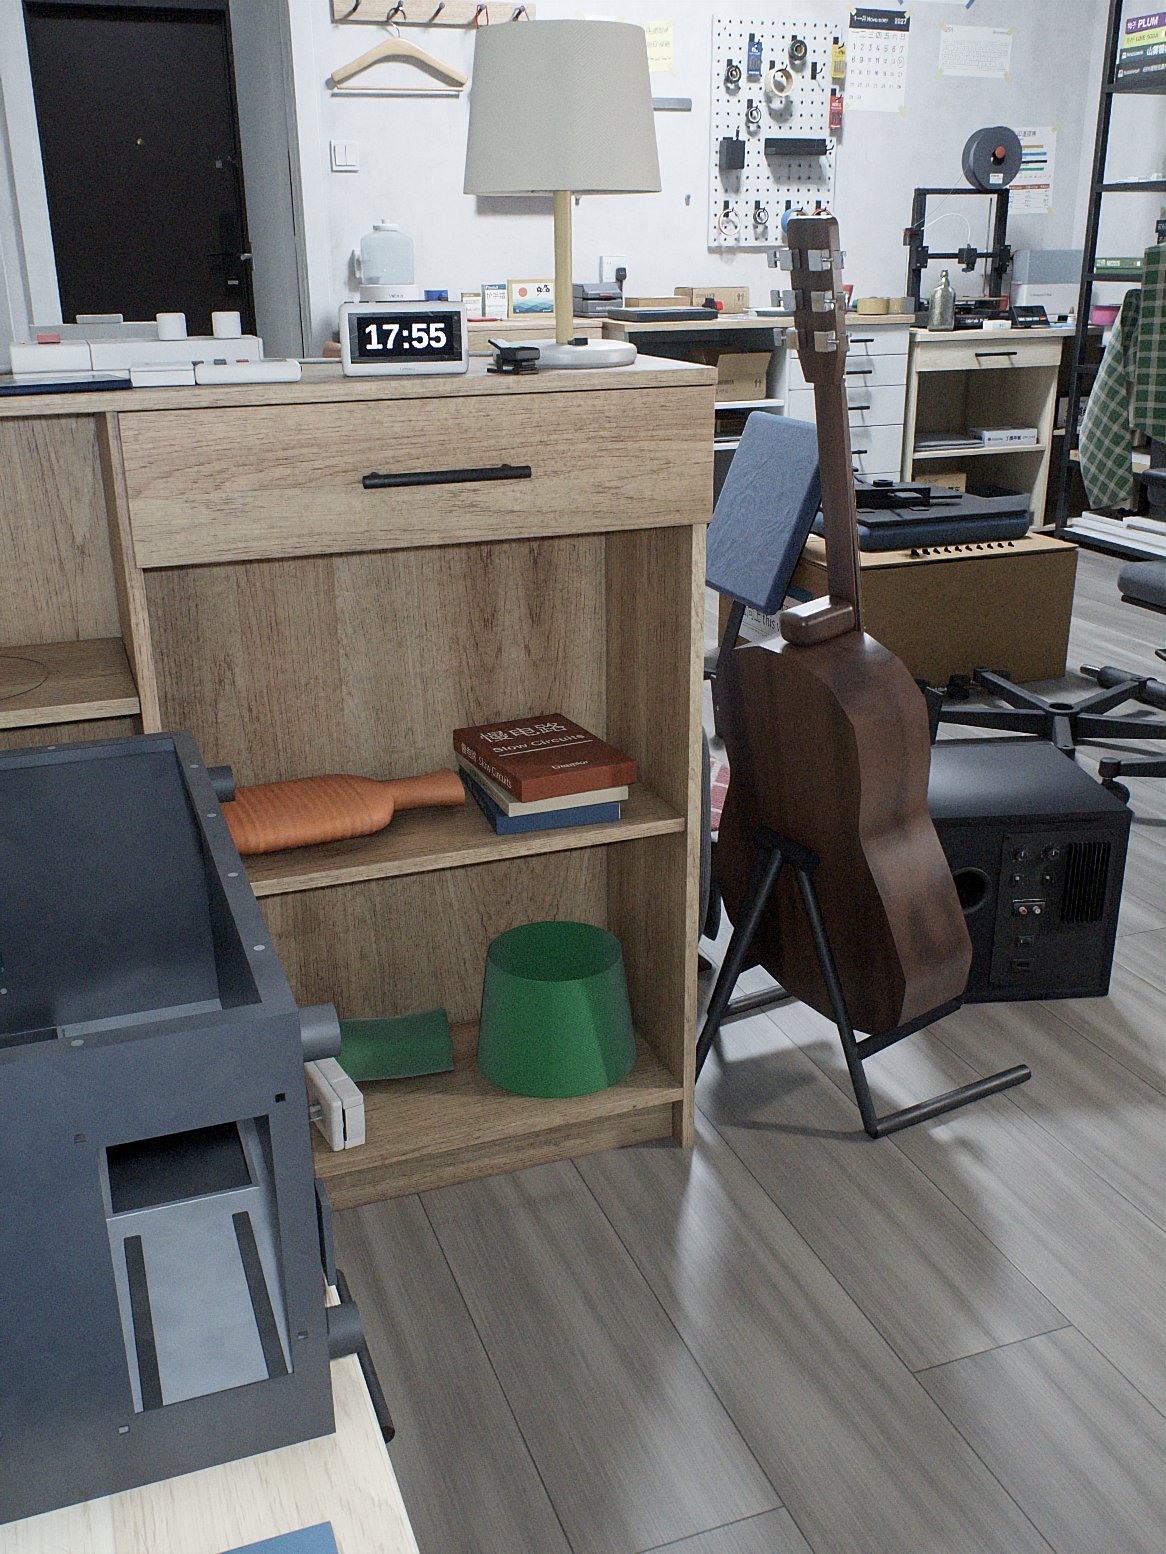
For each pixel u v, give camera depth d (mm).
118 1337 571
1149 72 4581
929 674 3511
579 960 1865
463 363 1392
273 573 1624
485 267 4845
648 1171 1731
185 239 7054
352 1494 593
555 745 1668
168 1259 698
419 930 1835
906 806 1707
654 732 1681
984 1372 1419
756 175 5043
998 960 2076
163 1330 652
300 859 1527
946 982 1749
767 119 4992
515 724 1742
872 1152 1763
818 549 3528
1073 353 5053
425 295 4742
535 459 1406
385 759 1743
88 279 6964
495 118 1374
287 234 4695
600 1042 1727
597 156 1365
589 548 1746
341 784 1605
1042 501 5273
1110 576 4735
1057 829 2014
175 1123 550
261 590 1626
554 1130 1735
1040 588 3543
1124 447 2736
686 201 5008
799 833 1792
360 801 1559
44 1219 544
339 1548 569
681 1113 1760
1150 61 4572
